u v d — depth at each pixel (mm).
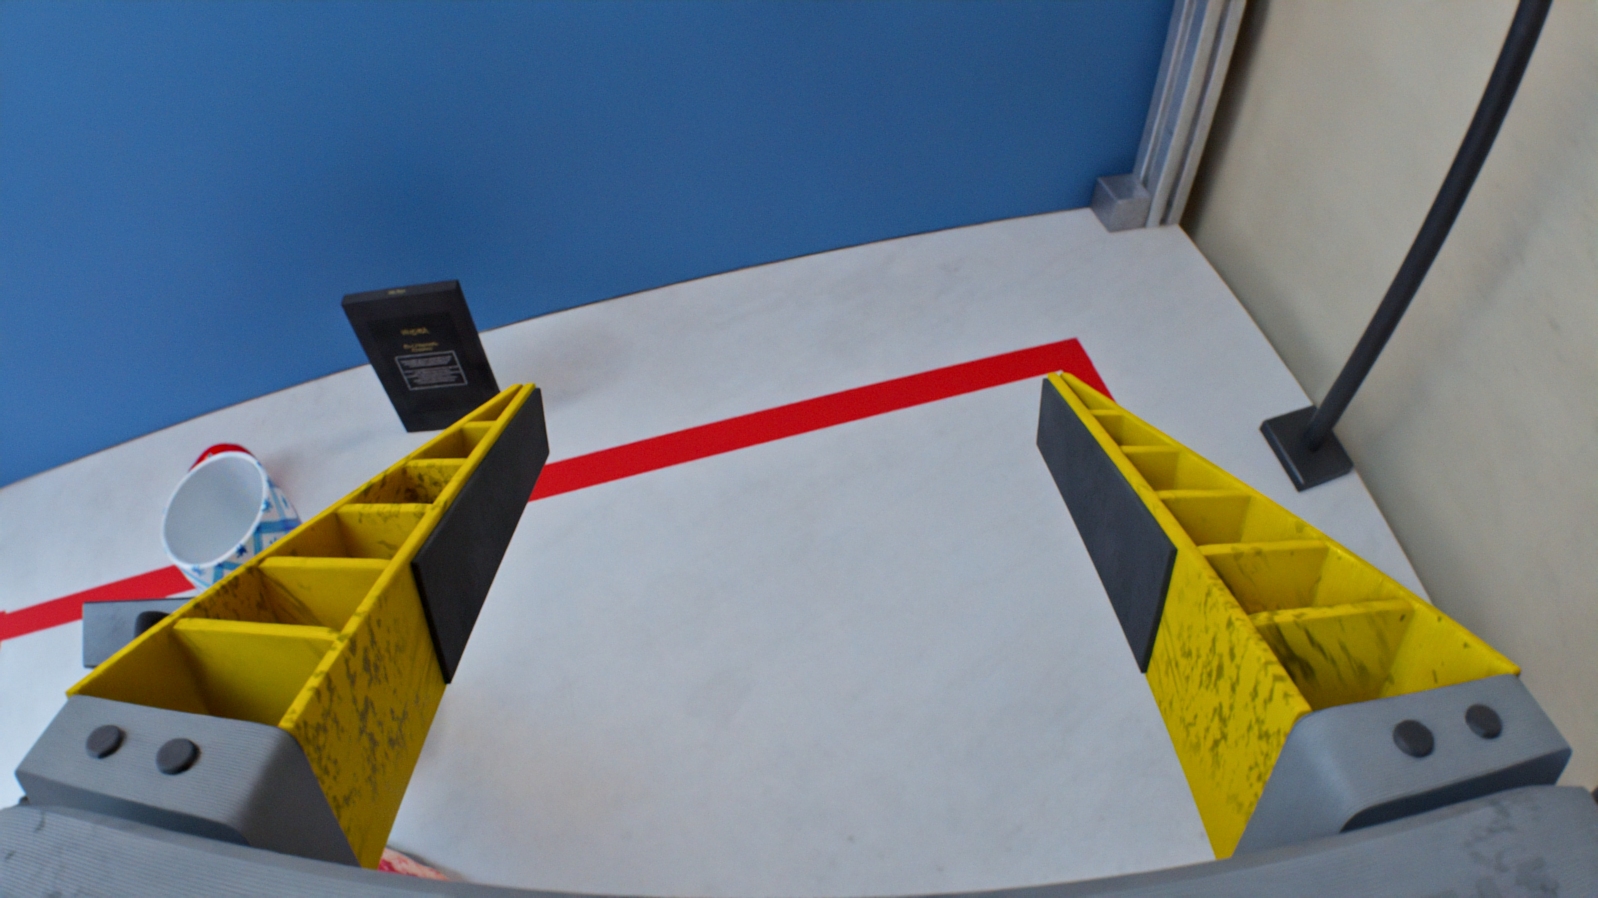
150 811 59
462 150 537
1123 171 702
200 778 62
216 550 517
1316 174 562
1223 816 77
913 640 511
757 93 565
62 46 365
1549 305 371
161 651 82
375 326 525
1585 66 282
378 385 645
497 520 127
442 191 558
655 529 562
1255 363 621
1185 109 604
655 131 570
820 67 559
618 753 480
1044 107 628
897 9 533
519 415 139
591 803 463
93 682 73
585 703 497
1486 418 450
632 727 488
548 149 557
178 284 537
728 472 584
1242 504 104
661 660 511
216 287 552
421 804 463
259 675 85
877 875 434
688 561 548
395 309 515
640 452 596
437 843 450
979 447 586
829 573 539
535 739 485
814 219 670
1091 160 684
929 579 533
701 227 649
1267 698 70
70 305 509
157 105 427
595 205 606
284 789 66
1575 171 319
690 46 523
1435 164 437
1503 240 397
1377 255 523
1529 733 56
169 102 429
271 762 66
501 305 655
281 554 100
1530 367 400
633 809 461
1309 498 548
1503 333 418
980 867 432
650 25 503
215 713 89
